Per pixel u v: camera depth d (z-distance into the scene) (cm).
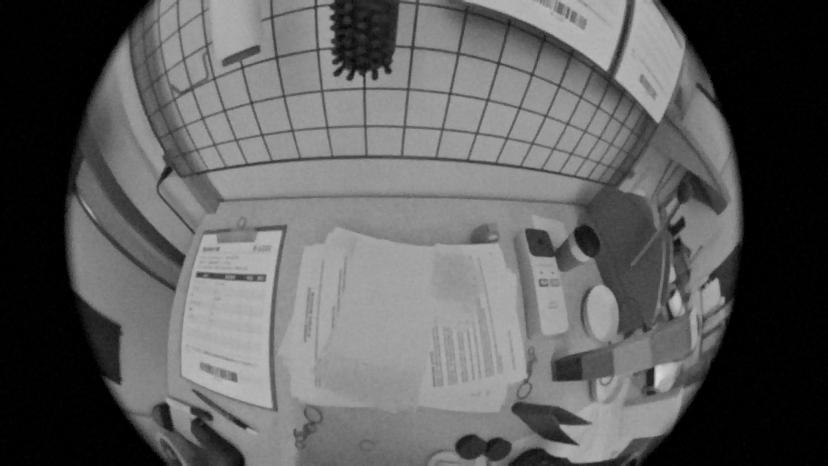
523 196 45.4
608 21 6.6
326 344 21.0
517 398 20.9
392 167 37.2
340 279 26.2
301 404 19.1
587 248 25.4
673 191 38.0
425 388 19.0
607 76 17.8
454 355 21.5
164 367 45.5
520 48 18.8
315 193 41.1
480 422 19.1
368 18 11.1
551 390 20.9
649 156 29.8
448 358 21.3
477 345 22.3
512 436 16.8
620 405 13.9
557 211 44.2
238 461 7.8
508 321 24.2
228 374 18.4
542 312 25.5
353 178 38.7
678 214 61.4
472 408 18.1
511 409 19.8
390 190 42.1
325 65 21.0
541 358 24.6
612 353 12.9
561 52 17.6
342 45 12.5
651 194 44.5
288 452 13.3
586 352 19.1
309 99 24.8
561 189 43.4
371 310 23.8
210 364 18.2
